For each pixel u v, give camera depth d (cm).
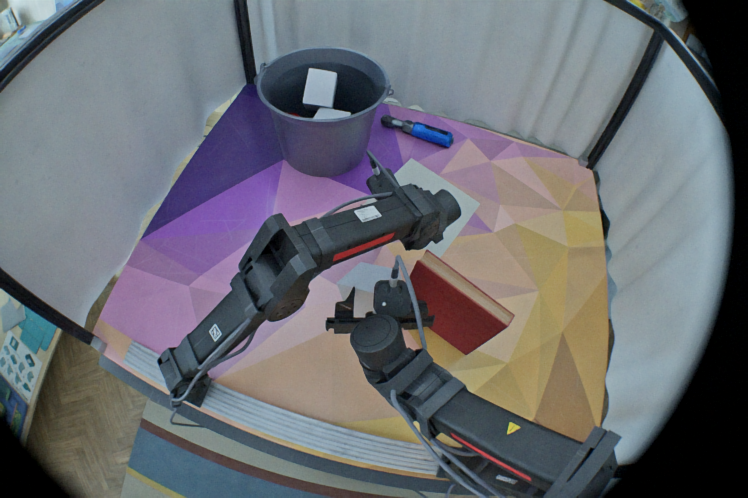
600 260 79.2
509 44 84.8
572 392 59.3
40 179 48.1
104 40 54.4
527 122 101.3
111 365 62.9
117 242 73.8
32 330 116.1
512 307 73.2
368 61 88.7
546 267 78.8
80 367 127.8
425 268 57.3
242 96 114.4
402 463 52.6
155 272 77.2
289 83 94.2
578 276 76.8
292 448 56.4
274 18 98.8
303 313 73.2
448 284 55.3
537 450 23.2
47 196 50.9
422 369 41.1
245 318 44.9
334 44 102.8
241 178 93.9
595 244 82.2
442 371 39.0
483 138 104.6
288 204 89.3
